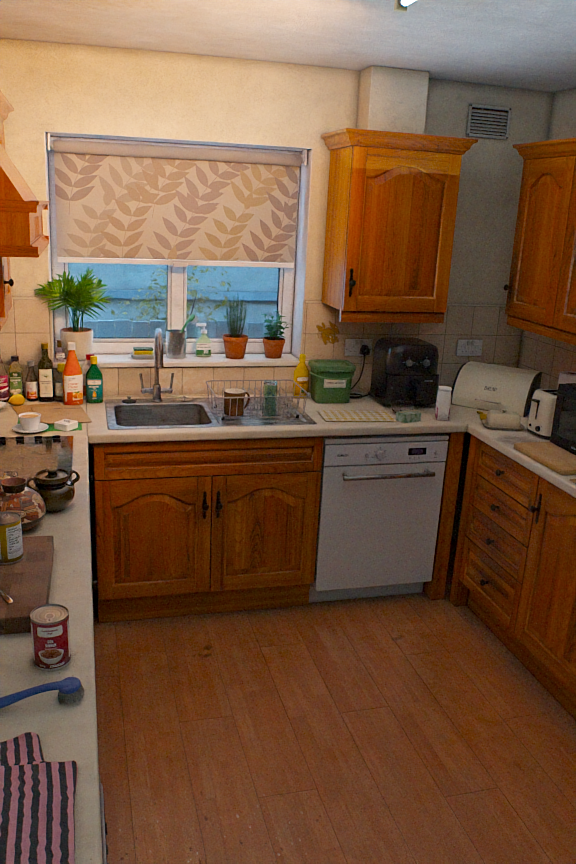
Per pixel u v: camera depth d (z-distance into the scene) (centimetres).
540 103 367.2
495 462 321.9
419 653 321.0
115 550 317.7
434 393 360.6
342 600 362.4
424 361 353.2
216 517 324.0
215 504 322.1
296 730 269.4
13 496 204.0
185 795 236.5
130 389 357.9
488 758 259.1
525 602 301.0
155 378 347.8
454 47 282.7
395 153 323.7
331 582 348.4
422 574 360.0
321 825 227.2
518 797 241.5
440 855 217.8
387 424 332.5
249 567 335.5
